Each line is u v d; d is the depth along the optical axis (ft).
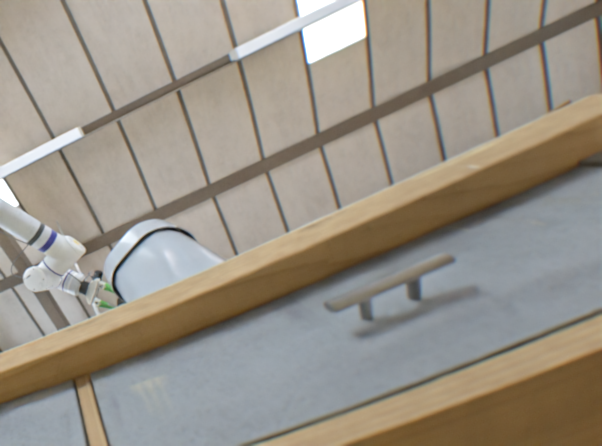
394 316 0.756
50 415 1.045
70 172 9.932
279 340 0.874
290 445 0.640
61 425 0.986
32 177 10.011
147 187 10.207
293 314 0.926
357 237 0.935
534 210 0.783
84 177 10.047
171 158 9.821
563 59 8.276
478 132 9.119
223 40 8.318
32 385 1.186
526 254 0.701
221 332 1.009
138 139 9.539
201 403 0.827
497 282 0.686
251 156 9.830
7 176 9.850
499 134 9.050
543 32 7.996
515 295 0.642
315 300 0.927
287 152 9.634
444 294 0.733
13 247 9.301
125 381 1.026
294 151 9.615
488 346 0.593
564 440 0.599
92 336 1.100
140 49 8.418
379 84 8.843
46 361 1.138
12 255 9.422
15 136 9.432
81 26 8.148
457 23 8.058
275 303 0.998
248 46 7.598
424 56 8.474
